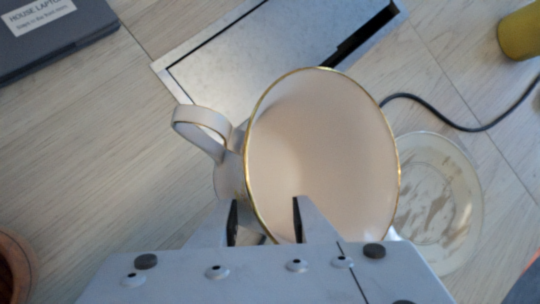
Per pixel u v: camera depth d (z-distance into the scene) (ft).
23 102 1.402
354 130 0.754
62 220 1.401
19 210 1.360
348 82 0.699
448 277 1.960
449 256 1.910
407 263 0.364
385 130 0.736
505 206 2.147
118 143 1.494
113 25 1.486
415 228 1.905
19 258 1.061
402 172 1.918
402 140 1.885
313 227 0.539
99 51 1.510
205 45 1.663
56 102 1.438
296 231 0.588
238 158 0.633
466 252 1.939
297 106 0.740
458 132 2.095
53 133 1.423
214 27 1.678
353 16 1.949
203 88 1.638
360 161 0.764
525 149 2.251
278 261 0.373
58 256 1.384
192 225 1.553
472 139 2.123
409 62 2.035
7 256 1.021
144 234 1.488
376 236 0.694
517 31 2.164
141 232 1.486
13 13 1.355
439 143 1.965
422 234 1.915
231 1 1.725
